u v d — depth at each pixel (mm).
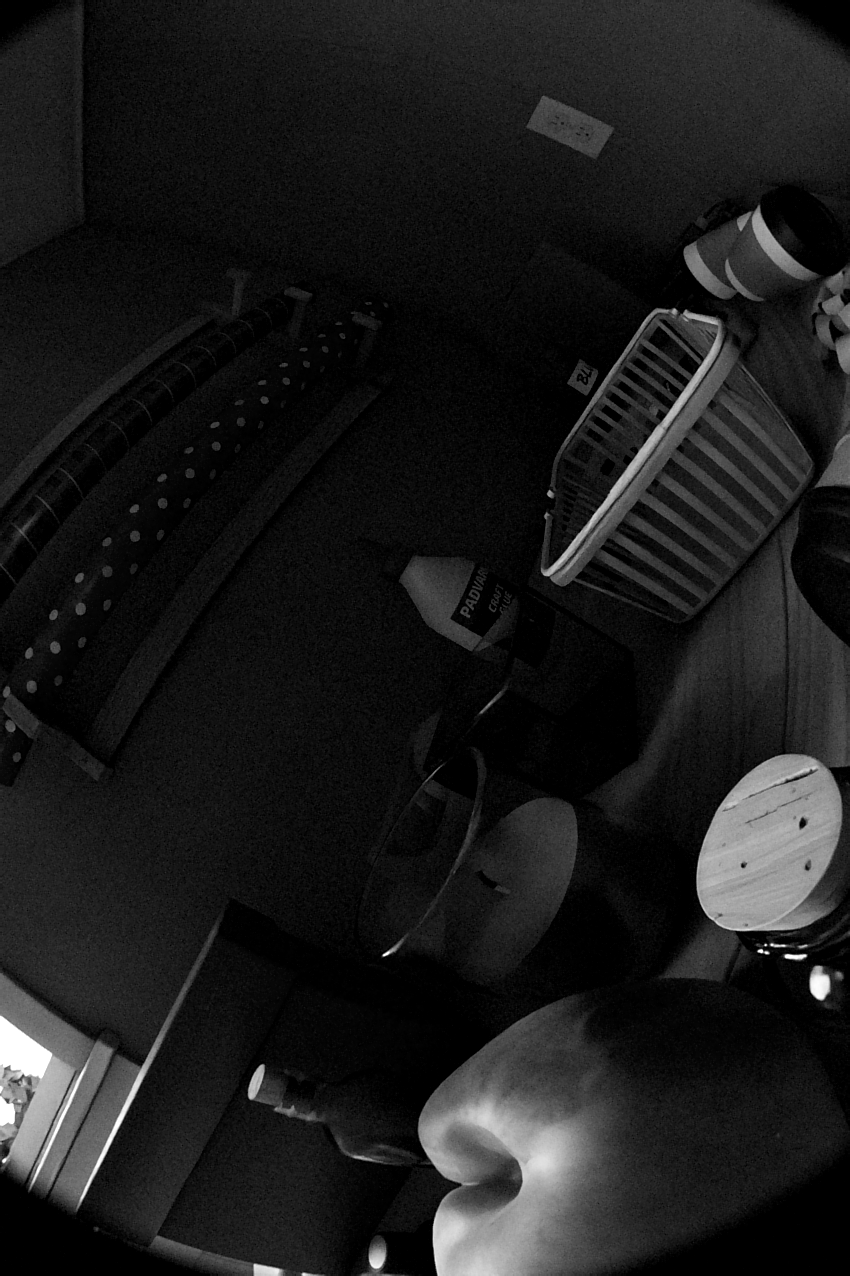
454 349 772
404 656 512
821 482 79
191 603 450
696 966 95
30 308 557
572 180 463
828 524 72
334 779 438
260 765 422
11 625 380
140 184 620
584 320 512
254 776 416
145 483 499
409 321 776
